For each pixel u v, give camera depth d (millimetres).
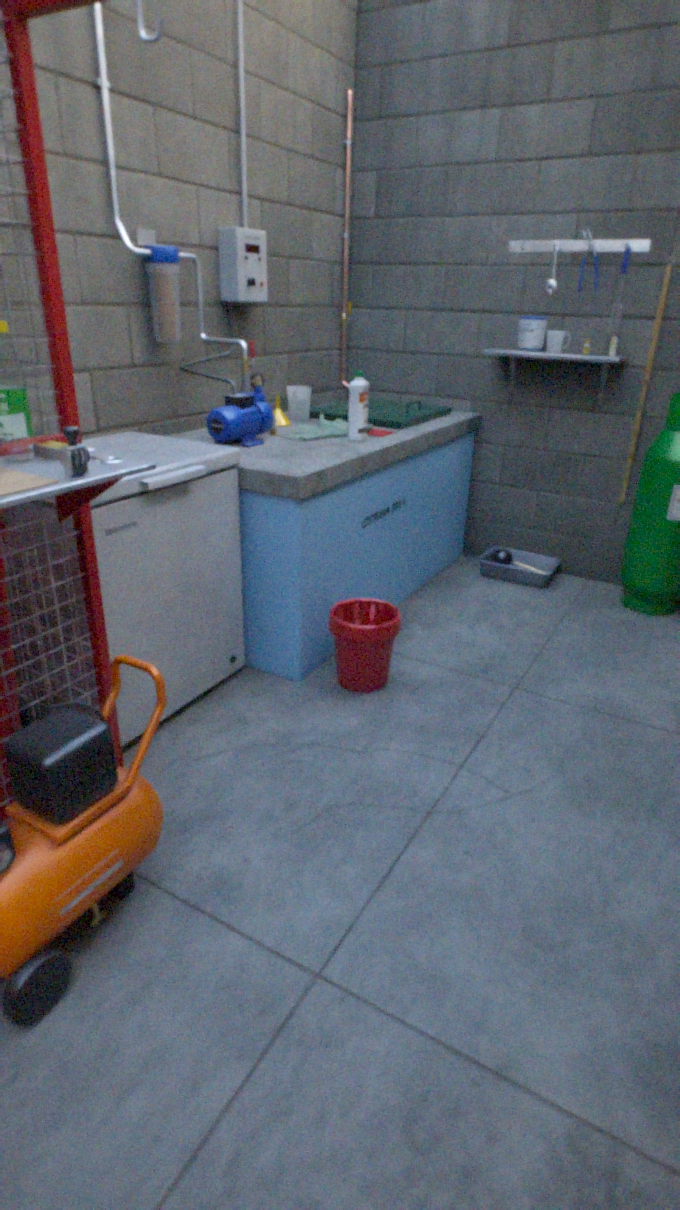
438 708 2411
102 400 2457
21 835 1353
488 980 1449
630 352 3131
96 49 2130
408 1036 1334
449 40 3061
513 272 3260
